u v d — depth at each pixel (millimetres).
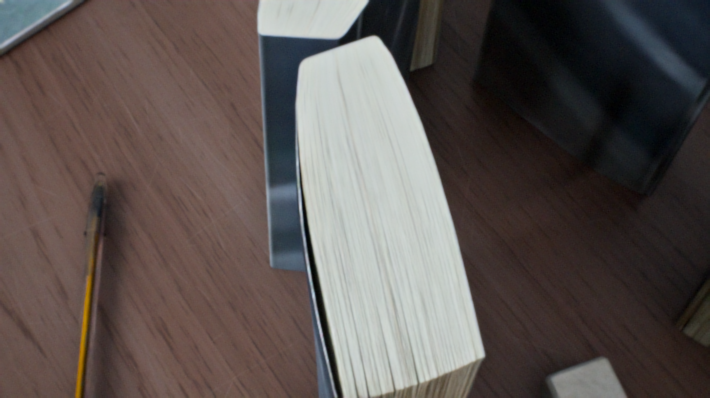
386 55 309
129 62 522
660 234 480
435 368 261
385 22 355
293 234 433
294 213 415
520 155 499
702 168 498
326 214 283
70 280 463
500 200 487
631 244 477
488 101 515
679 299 464
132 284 462
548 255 473
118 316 455
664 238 479
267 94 340
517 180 493
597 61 441
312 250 288
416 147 294
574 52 448
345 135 295
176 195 485
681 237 479
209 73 520
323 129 296
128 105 509
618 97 448
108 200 483
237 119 507
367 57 309
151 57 524
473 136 504
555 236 478
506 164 497
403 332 266
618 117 458
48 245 471
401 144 294
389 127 297
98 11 538
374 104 301
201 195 485
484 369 446
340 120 298
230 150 498
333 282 273
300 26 313
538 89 485
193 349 448
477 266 470
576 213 484
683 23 394
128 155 495
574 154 499
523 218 483
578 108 472
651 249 476
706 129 509
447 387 274
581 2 423
